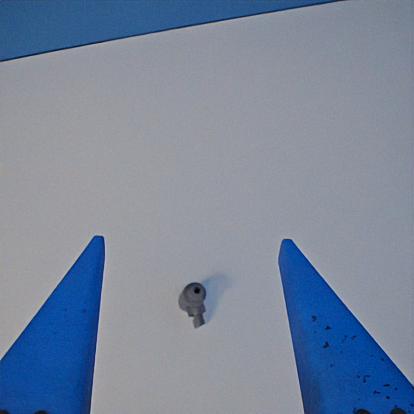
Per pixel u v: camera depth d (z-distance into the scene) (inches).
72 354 7.40
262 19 31.71
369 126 30.78
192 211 27.88
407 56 32.53
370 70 31.84
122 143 28.34
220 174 28.66
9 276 25.69
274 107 30.21
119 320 25.89
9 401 6.77
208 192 28.29
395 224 29.35
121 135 28.45
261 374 26.15
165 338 25.97
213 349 26.15
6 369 7.14
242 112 29.84
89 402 7.47
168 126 28.97
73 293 8.26
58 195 27.10
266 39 31.36
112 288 26.25
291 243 9.44
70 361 7.31
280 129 29.89
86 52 29.47
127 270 26.59
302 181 29.23
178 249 27.24
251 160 29.13
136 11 28.36
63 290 8.29
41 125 27.97
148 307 26.25
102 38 29.55
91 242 9.17
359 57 31.98
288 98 30.50
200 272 27.08
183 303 25.16
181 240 27.39
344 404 7.03
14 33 27.01
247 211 28.31
